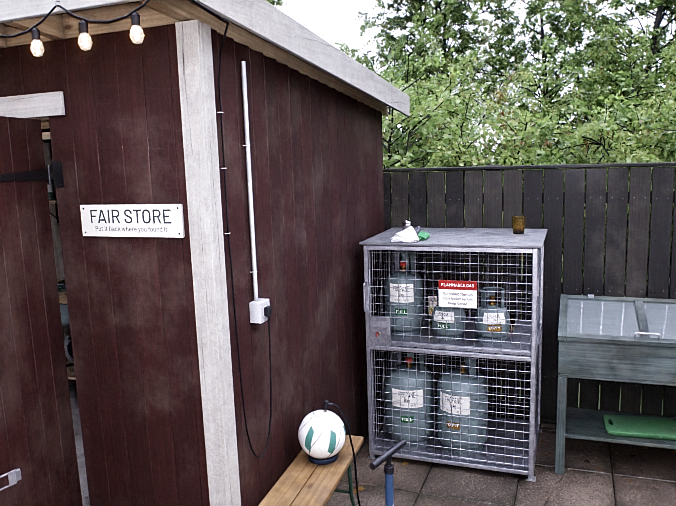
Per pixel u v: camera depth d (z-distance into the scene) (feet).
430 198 13.874
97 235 7.844
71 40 7.567
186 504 8.090
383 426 13.263
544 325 13.431
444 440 12.206
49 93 7.739
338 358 11.482
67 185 7.943
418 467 12.094
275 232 8.939
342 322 11.636
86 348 8.266
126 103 7.426
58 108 7.726
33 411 7.400
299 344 9.830
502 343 11.712
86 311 8.163
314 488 8.556
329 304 10.997
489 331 11.656
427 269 14.206
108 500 8.575
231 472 7.800
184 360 7.726
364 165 12.634
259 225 8.482
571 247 12.984
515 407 13.941
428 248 11.356
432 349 11.684
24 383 7.225
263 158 8.543
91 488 8.654
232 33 7.734
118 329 8.022
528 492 11.051
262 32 7.443
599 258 12.822
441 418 12.215
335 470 9.029
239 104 7.901
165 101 7.234
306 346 10.093
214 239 7.313
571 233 12.940
